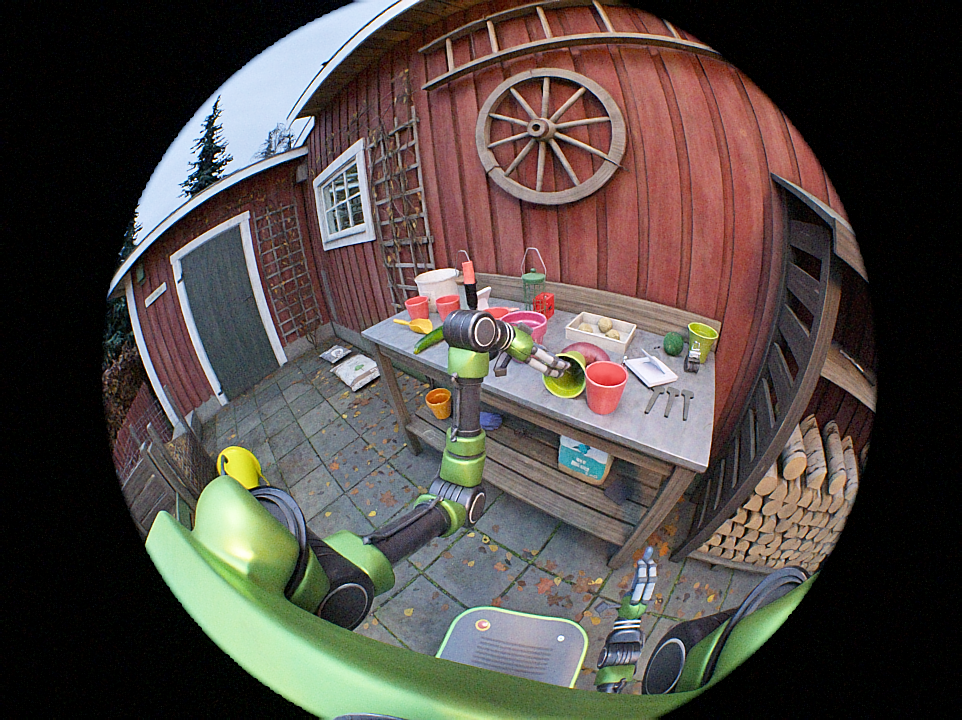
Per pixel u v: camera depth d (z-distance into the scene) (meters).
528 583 0.960
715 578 0.670
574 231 1.003
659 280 0.875
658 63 0.319
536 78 0.621
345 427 1.943
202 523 0.089
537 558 1.066
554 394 0.736
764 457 0.451
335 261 2.518
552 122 0.727
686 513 1.061
